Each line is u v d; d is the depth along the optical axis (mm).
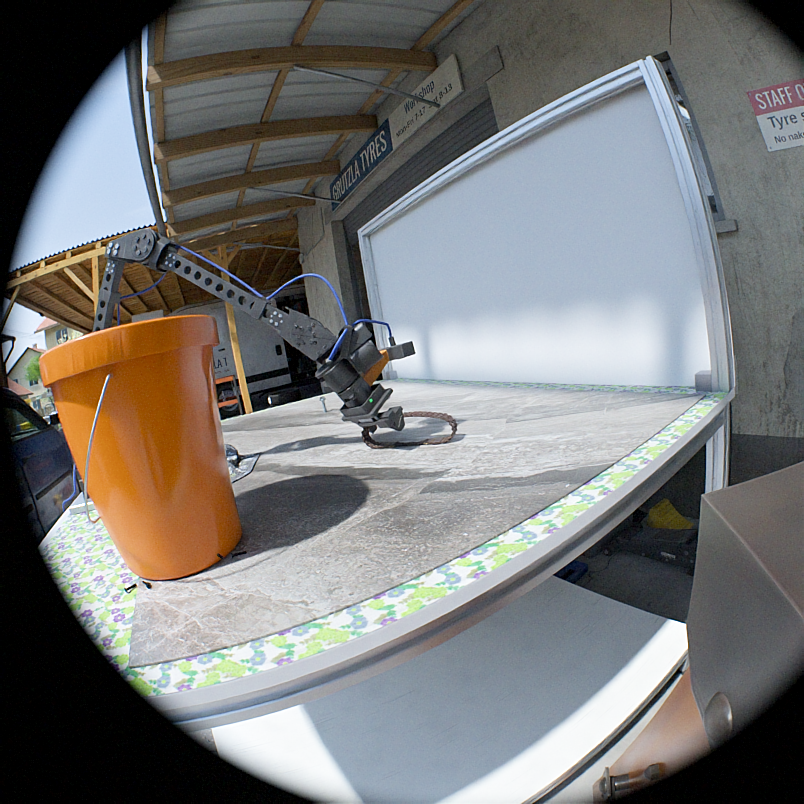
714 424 669
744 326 1328
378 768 515
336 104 2940
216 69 1571
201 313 7409
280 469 730
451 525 432
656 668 685
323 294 5245
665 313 815
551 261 1045
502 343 1270
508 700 709
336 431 991
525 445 657
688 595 1153
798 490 111
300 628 272
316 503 544
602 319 957
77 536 411
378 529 446
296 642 253
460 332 1432
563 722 604
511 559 352
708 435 641
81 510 517
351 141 3756
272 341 8131
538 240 1063
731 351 697
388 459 707
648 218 791
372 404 727
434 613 302
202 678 191
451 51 2263
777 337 1214
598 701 641
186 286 8454
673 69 1277
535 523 409
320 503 543
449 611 311
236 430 1212
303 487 617
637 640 805
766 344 1259
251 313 671
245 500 578
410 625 289
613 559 1535
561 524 395
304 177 3898
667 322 815
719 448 707
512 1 1723
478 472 579
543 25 1641
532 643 903
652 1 1125
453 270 1390
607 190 854
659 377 858
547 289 1078
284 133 2783
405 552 386
